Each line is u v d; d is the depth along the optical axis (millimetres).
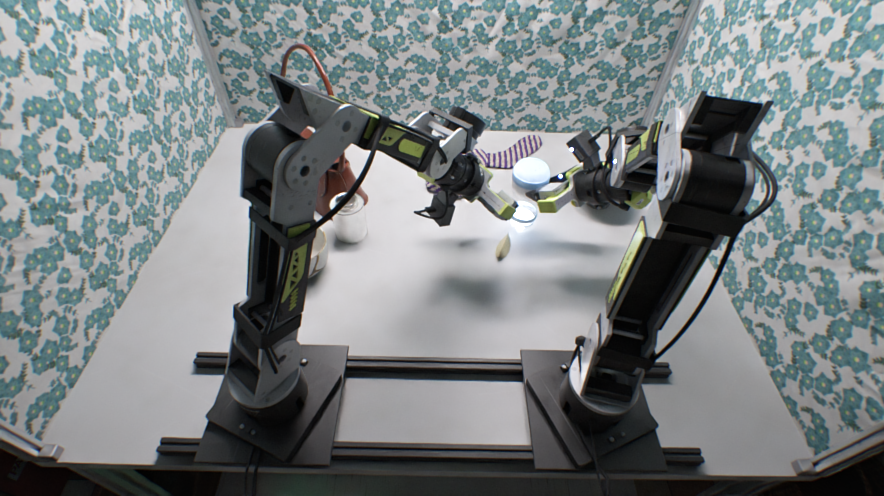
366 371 730
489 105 1171
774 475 640
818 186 662
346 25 1025
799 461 636
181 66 975
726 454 658
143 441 648
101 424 662
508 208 726
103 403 684
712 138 474
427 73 1109
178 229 940
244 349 562
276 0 987
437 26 1025
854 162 605
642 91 1138
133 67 820
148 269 865
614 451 632
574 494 1183
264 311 580
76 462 625
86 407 679
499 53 1070
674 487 1410
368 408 691
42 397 643
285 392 592
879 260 567
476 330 792
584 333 794
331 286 850
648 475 640
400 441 659
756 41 799
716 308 839
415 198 1028
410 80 1123
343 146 467
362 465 635
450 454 629
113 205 779
